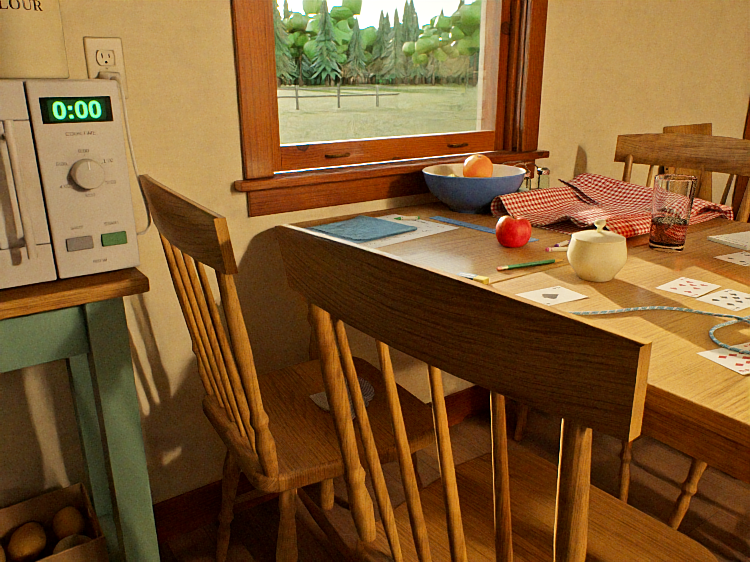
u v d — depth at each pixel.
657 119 2.278
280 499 1.104
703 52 2.338
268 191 1.451
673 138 1.800
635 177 2.291
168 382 1.445
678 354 0.758
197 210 0.841
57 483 1.357
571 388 0.464
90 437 1.271
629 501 1.664
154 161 1.303
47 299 0.854
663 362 0.737
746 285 1.004
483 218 1.503
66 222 0.857
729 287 0.996
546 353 0.467
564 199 1.604
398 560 0.838
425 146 1.763
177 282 1.157
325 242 0.648
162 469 1.493
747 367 0.721
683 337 0.807
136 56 1.234
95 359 0.945
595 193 1.627
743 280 1.029
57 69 0.905
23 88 0.791
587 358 0.444
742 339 0.799
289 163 1.535
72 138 0.835
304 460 1.080
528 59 1.814
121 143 0.871
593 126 2.083
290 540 1.109
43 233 0.844
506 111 1.896
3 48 0.853
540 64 1.846
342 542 1.275
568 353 0.453
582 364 0.449
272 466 1.029
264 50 1.359
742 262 1.127
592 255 1.001
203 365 1.222
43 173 0.826
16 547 1.172
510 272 1.083
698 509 1.631
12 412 1.268
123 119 1.249
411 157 1.744
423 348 0.572
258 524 1.591
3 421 1.263
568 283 1.023
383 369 0.657
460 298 0.509
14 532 1.210
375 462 0.775
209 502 1.575
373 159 1.673
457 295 0.511
